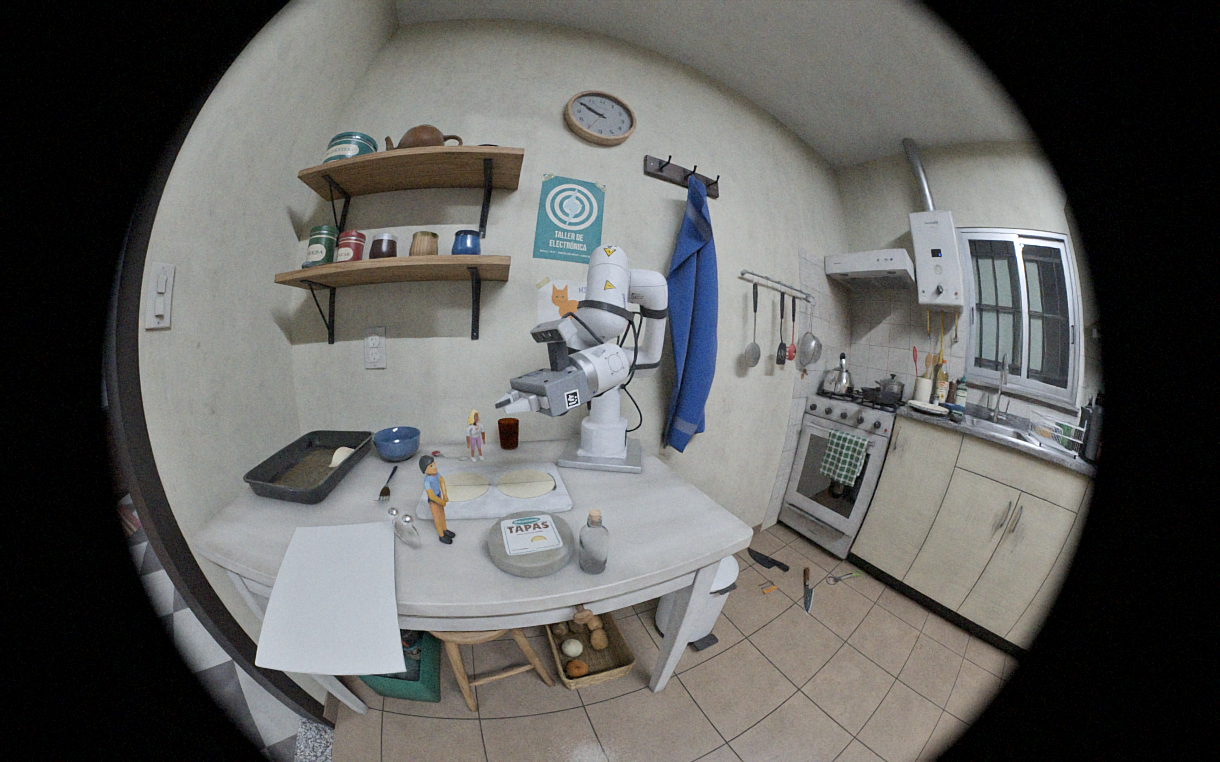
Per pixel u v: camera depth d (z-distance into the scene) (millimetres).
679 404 940
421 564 305
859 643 498
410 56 400
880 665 340
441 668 545
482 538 394
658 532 444
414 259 498
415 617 275
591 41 619
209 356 191
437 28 373
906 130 505
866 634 521
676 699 520
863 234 1241
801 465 1350
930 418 662
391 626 185
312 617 136
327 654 105
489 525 431
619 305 484
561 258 802
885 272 927
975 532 334
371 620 180
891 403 925
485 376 789
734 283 1040
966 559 329
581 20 526
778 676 516
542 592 302
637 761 297
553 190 749
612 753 330
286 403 511
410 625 273
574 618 328
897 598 606
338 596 188
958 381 735
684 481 632
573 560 370
